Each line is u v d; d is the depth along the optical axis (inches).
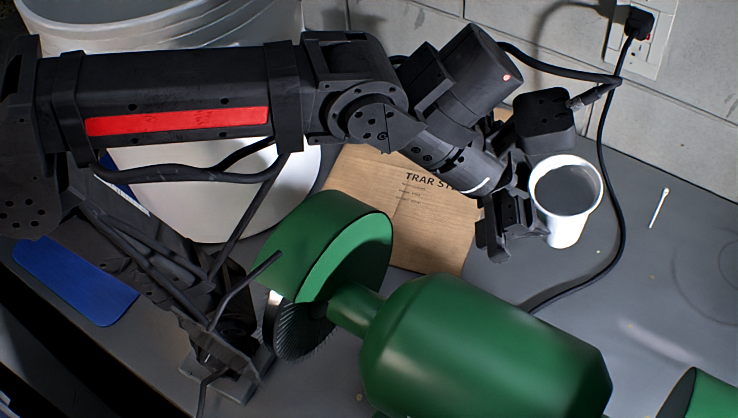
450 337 20.20
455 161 21.15
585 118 35.64
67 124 15.86
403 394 20.49
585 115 35.48
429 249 32.35
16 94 15.02
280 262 21.50
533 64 20.01
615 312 29.63
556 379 19.03
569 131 19.92
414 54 19.98
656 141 33.67
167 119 16.95
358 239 23.39
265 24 24.45
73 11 29.15
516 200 22.17
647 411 26.66
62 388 46.81
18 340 41.10
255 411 28.19
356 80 17.66
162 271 21.74
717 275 30.23
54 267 33.38
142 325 31.13
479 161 21.53
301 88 17.52
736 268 30.35
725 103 29.33
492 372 19.44
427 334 20.36
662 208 32.85
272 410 28.17
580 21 31.25
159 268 21.57
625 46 27.52
